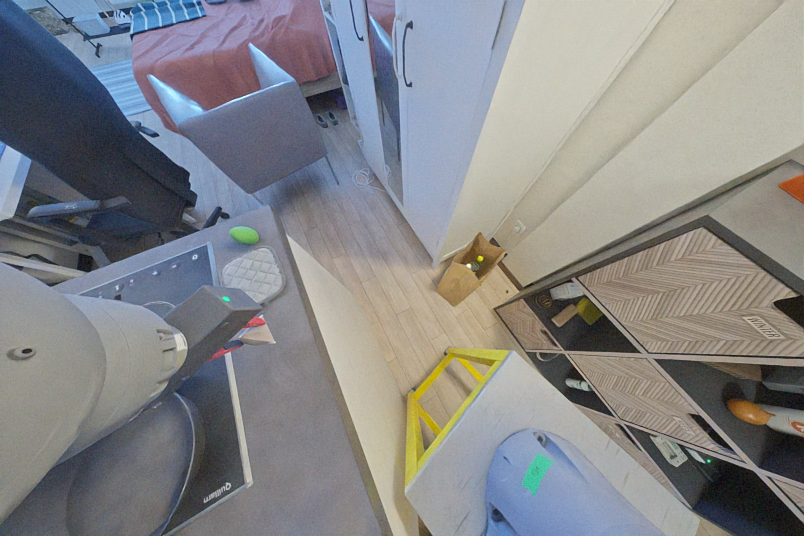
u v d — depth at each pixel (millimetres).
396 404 818
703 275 392
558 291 900
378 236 1499
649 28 472
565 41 398
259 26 1592
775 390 514
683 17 447
